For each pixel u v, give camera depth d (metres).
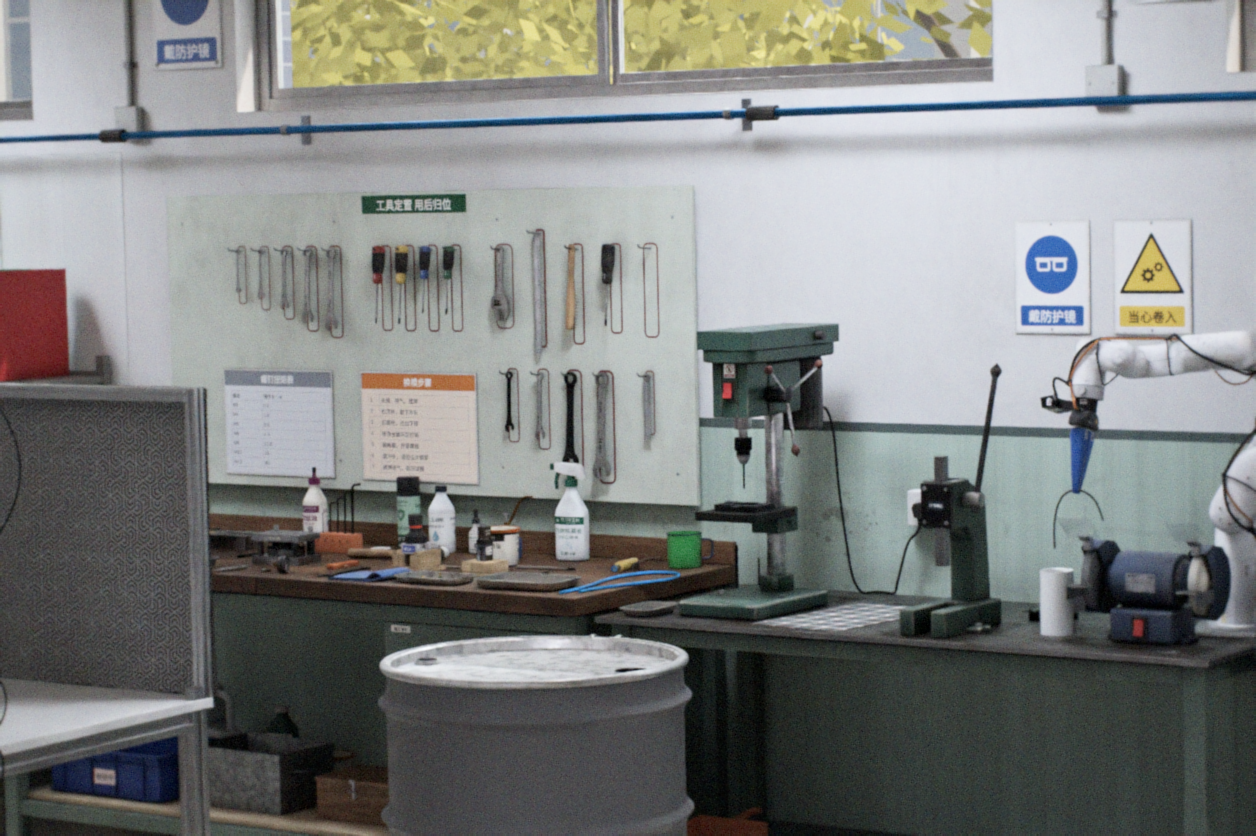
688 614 7.571
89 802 8.631
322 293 8.833
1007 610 7.565
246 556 8.560
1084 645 6.980
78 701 6.927
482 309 8.523
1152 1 7.396
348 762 8.748
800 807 8.110
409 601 7.855
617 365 8.288
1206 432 7.404
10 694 7.045
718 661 8.145
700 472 8.208
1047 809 7.710
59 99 9.394
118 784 8.641
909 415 7.848
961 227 7.728
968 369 7.745
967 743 7.822
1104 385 7.169
